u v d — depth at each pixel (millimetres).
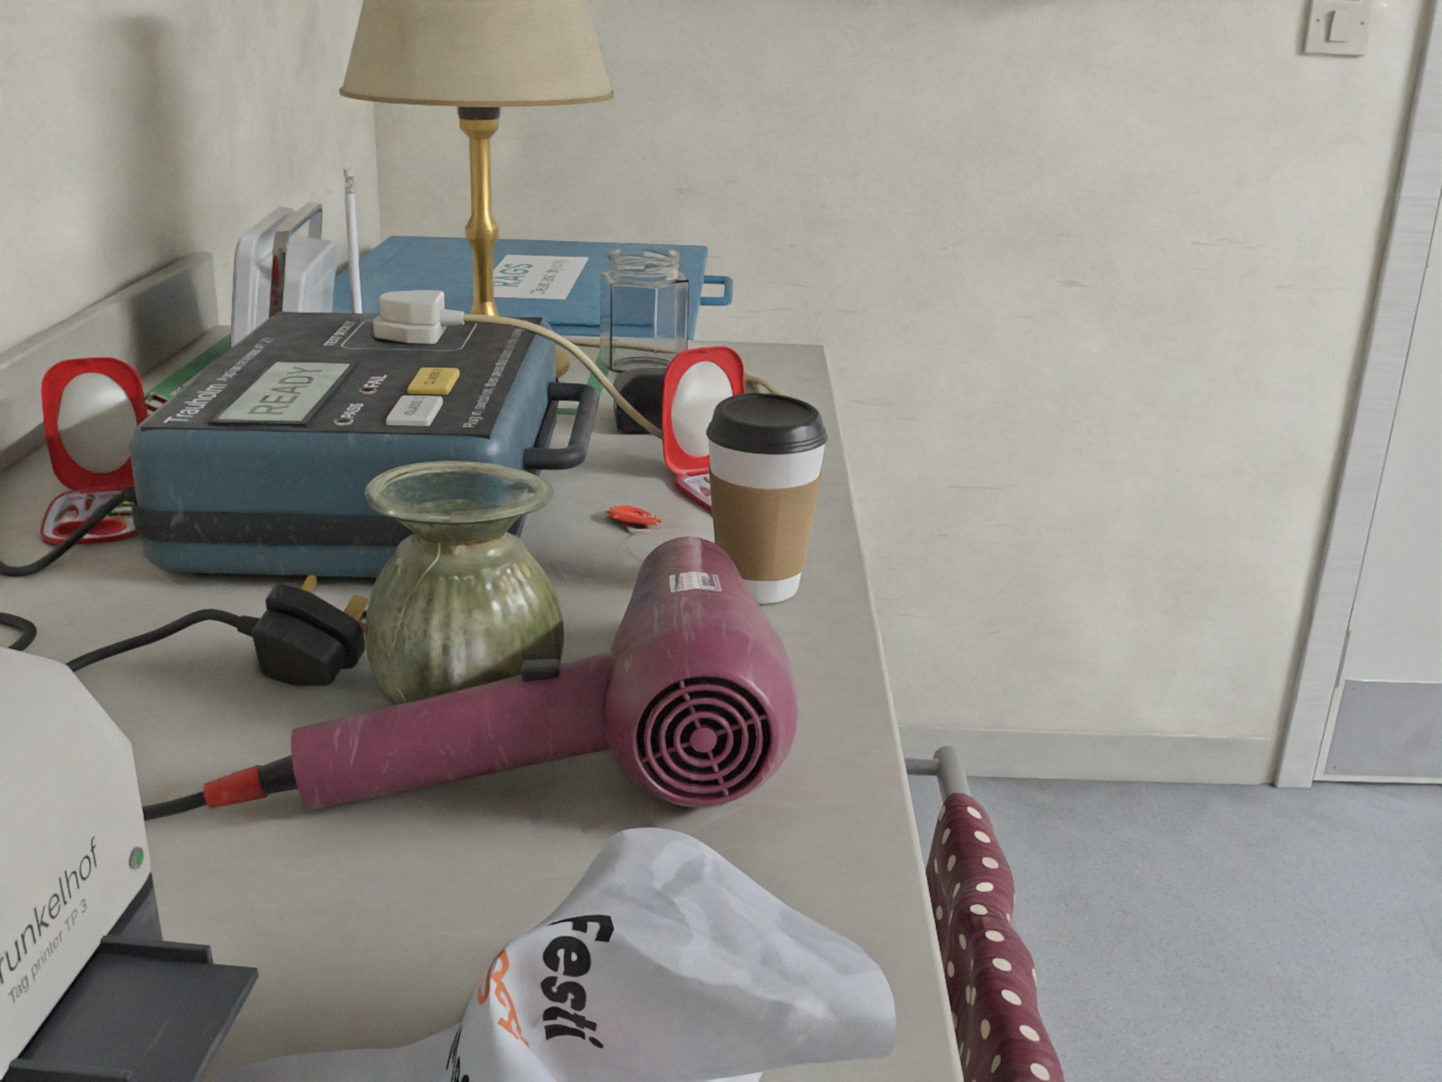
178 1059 373
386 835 562
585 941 379
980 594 2186
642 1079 403
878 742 644
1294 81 1883
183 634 721
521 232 1983
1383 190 1936
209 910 513
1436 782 2305
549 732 568
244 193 1434
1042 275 1993
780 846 565
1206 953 1895
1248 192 1942
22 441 958
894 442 2093
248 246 1068
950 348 2036
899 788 608
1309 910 1989
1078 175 1938
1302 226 1958
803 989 381
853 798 600
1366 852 2127
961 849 697
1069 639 2213
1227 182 1937
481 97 1012
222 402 789
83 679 672
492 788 598
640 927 386
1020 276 1994
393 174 1955
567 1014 383
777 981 381
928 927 520
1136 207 1953
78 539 811
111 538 829
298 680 668
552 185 1957
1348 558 2134
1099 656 2224
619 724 553
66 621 730
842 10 1861
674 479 963
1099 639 2212
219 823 565
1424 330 2012
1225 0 1845
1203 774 2295
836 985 384
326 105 1701
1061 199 1951
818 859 558
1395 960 1887
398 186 1961
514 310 1498
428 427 759
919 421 2080
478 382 842
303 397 796
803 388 1180
